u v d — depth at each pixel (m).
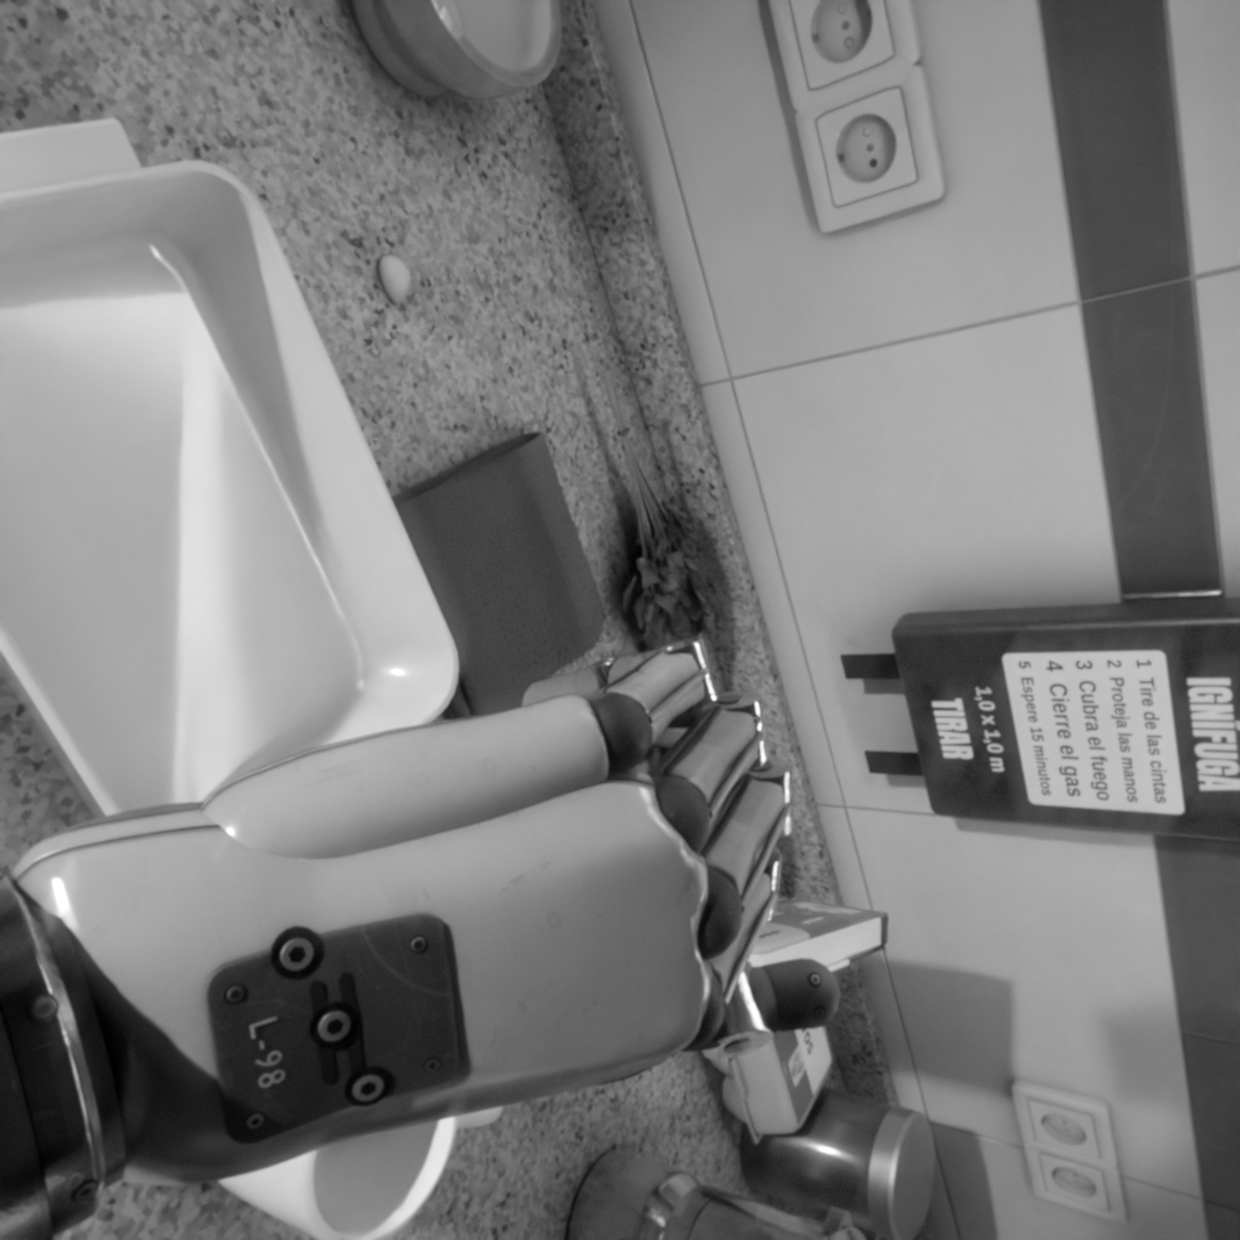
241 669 0.495
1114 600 0.670
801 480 0.758
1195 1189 0.870
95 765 0.437
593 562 0.735
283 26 0.536
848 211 0.639
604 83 0.683
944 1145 1.027
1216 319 0.564
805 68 0.612
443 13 0.527
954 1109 0.994
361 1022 0.171
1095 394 0.617
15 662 0.367
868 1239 0.923
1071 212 0.578
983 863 0.832
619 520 0.762
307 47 0.548
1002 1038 0.913
